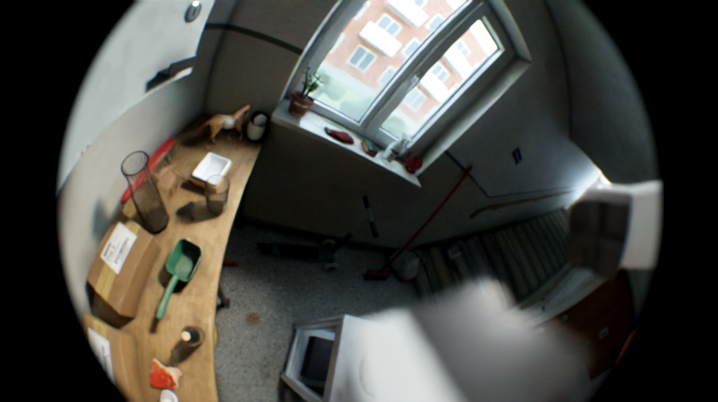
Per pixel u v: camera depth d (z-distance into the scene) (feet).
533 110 2.333
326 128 2.327
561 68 1.314
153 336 0.389
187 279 0.814
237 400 1.346
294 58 1.601
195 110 1.494
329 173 3.194
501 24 1.310
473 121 2.650
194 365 0.489
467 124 2.758
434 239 6.457
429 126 3.036
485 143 3.052
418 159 3.356
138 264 0.475
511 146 3.158
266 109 2.047
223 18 0.810
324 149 2.775
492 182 4.168
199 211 1.167
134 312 0.350
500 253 6.543
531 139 2.994
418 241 6.300
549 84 1.739
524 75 1.755
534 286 5.347
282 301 3.315
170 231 0.893
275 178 3.053
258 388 1.774
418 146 3.385
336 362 1.384
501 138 2.960
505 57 1.789
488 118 2.569
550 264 5.746
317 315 3.568
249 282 3.119
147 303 0.487
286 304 3.325
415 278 6.298
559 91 1.785
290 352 2.438
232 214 1.381
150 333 0.382
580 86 1.167
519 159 3.527
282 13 1.096
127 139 0.484
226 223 1.296
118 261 0.342
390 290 5.330
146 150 0.799
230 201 1.434
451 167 3.511
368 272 4.875
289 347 2.731
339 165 3.087
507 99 2.215
